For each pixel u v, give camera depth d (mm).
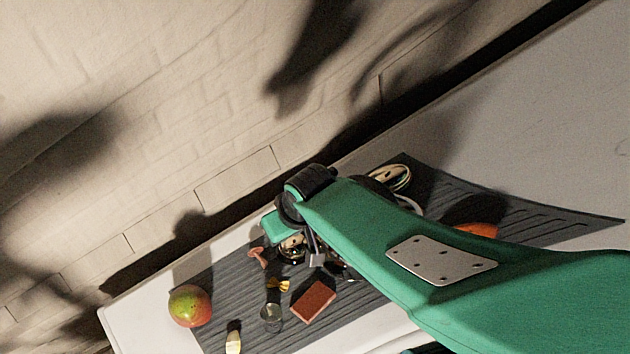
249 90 872
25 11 626
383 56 929
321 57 866
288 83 887
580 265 389
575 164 812
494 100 881
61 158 904
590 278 388
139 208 1126
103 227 1150
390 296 461
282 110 952
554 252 400
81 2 637
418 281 425
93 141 887
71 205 1039
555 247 781
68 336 1573
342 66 903
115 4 654
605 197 788
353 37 861
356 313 860
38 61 699
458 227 795
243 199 1139
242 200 1142
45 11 633
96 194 1031
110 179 1000
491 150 854
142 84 798
